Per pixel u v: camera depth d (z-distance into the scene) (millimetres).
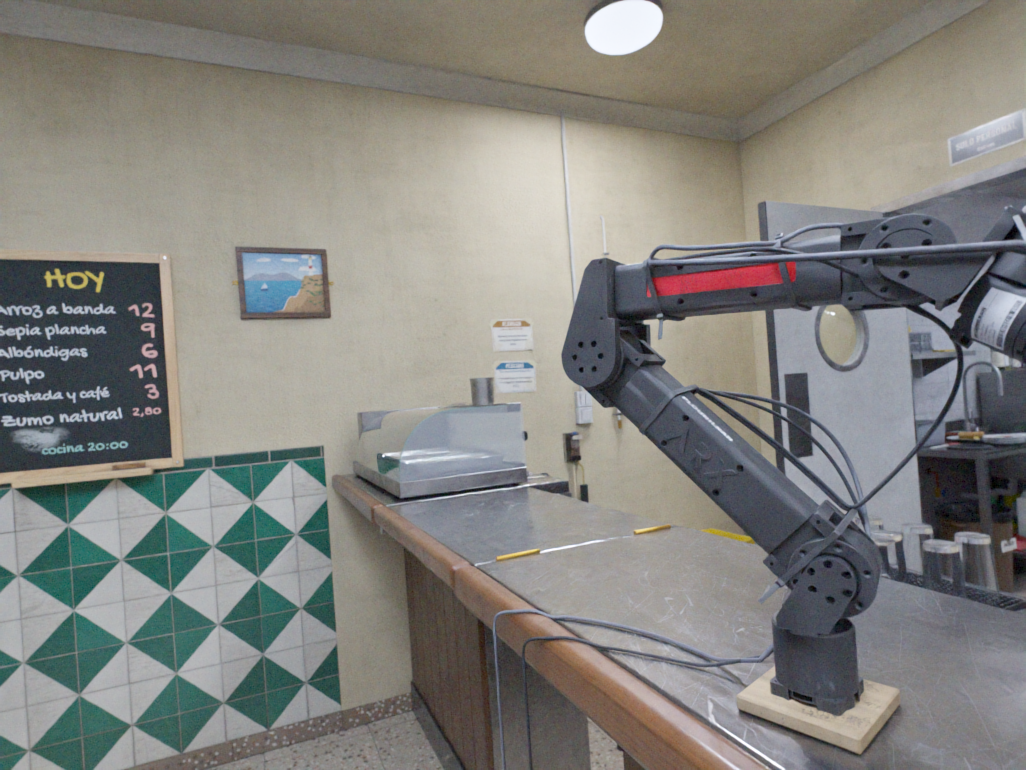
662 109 3099
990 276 394
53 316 2062
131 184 2183
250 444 2316
